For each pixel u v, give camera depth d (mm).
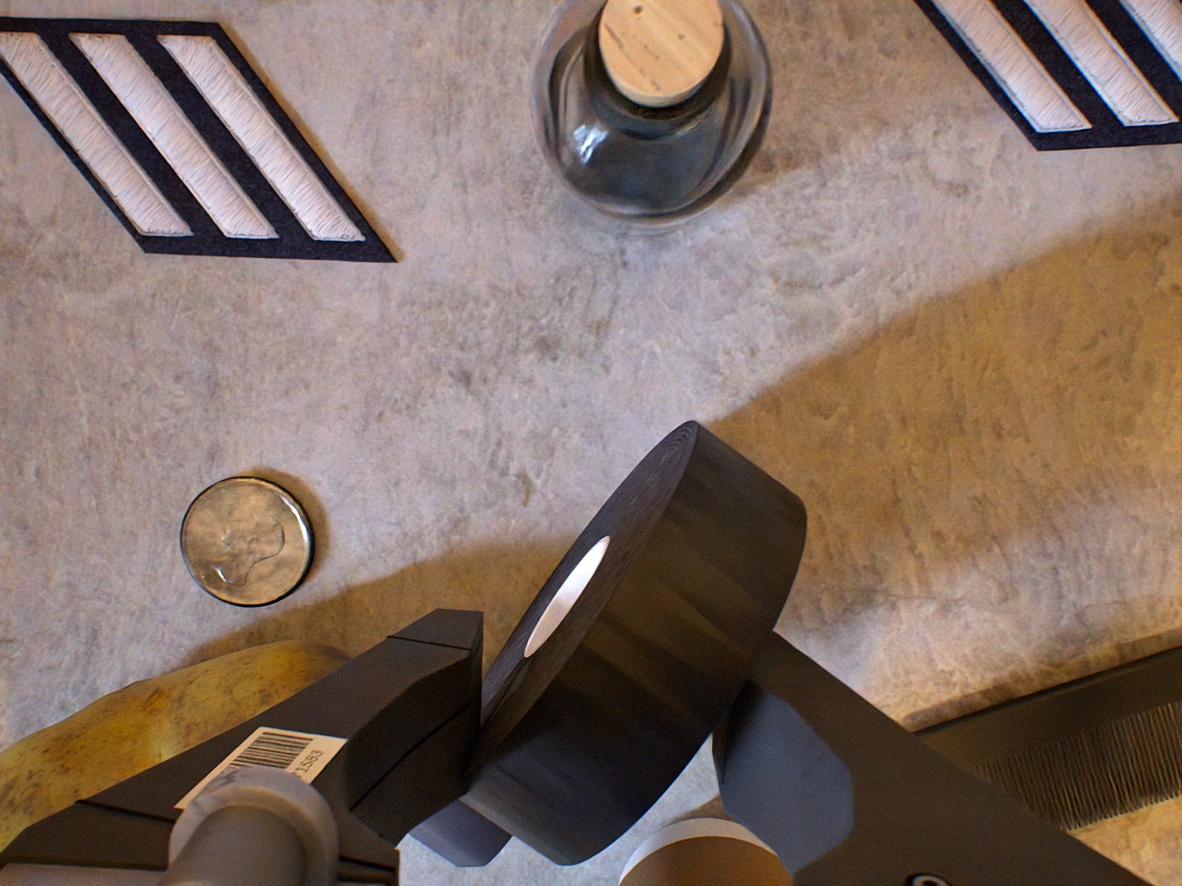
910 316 227
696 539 159
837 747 139
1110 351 228
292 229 223
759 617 158
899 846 117
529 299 227
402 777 152
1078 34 216
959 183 223
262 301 227
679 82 123
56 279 227
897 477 233
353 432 231
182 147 220
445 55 219
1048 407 230
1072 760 239
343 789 127
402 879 248
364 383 230
